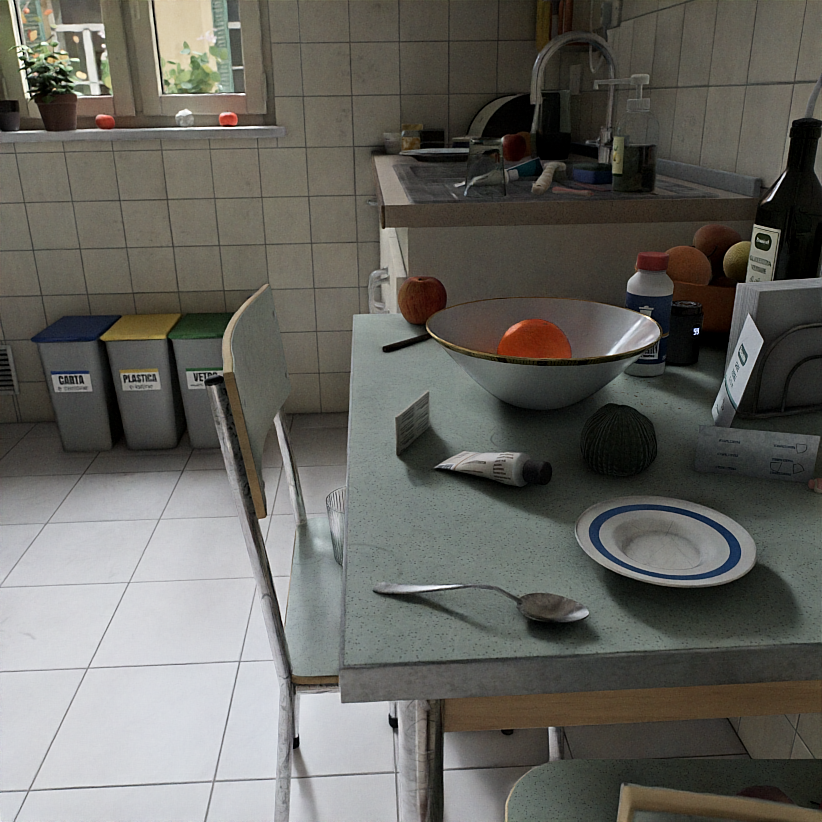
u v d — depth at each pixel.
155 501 2.234
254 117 2.581
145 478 2.373
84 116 2.533
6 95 2.492
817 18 1.071
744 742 1.359
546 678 0.457
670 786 0.733
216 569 1.904
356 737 1.394
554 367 0.712
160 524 2.111
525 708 0.528
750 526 0.587
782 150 1.174
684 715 0.538
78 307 2.665
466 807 1.252
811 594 0.506
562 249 1.253
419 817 0.539
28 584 1.854
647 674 0.460
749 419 0.781
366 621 0.486
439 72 2.454
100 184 2.523
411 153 2.128
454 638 0.470
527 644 0.464
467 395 0.856
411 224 1.226
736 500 0.625
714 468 0.669
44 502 2.238
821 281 0.776
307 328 2.734
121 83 2.502
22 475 2.403
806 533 0.576
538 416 0.796
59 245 2.586
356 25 2.394
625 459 0.646
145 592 1.818
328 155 2.528
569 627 0.478
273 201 2.571
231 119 2.476
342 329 2.742
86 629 1.692
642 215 1.239
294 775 1.317
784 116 1.165
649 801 0.280
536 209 1.227
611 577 0.527
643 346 0.790
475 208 1.222
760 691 0.534
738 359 0.737
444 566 0.543
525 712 0.529
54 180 2.511
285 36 2.394
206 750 1.370
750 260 0.882
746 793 0.650
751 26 1.253
